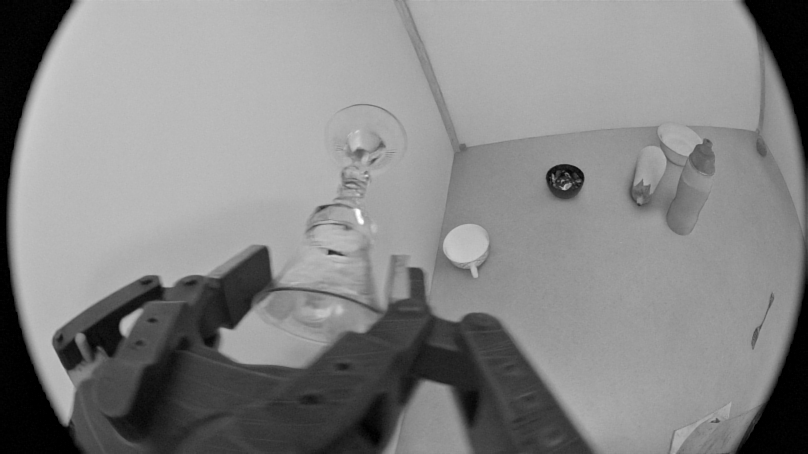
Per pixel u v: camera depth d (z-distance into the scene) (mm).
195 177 166
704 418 153
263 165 226
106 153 98
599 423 281
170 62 134
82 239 81
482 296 512
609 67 514
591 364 349
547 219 560
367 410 52
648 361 300
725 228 324
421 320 67
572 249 492
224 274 82
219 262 181
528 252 531
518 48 560
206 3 149
